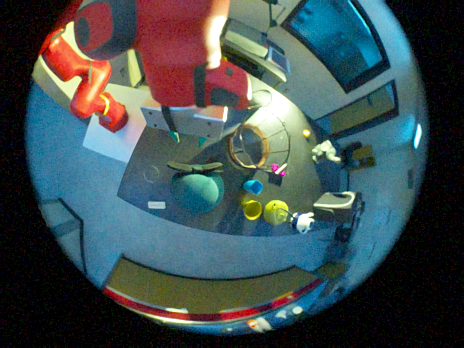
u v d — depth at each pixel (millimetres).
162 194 492
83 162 855
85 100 238
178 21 63
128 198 418
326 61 1127
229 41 846
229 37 846
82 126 948
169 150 568
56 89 246
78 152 845
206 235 1196
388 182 1317
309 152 949
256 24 1073
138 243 850
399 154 1171
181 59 88
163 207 461
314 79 1409
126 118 576
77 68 174
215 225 528
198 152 619
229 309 365
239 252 1229
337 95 1419
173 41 76
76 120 909
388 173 1425
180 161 573
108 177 979
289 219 685
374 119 1390
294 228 640
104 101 354
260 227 601
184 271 891
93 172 898
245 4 887
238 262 1161
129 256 709
